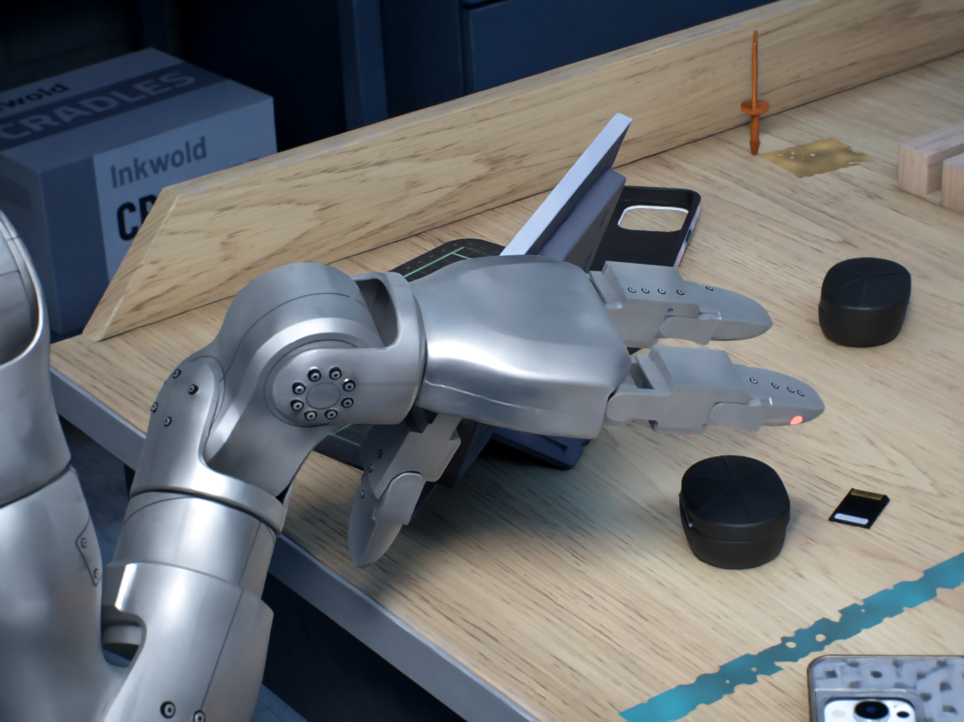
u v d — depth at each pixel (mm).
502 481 1181
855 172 1505
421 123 1424
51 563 852
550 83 1473
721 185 1496
